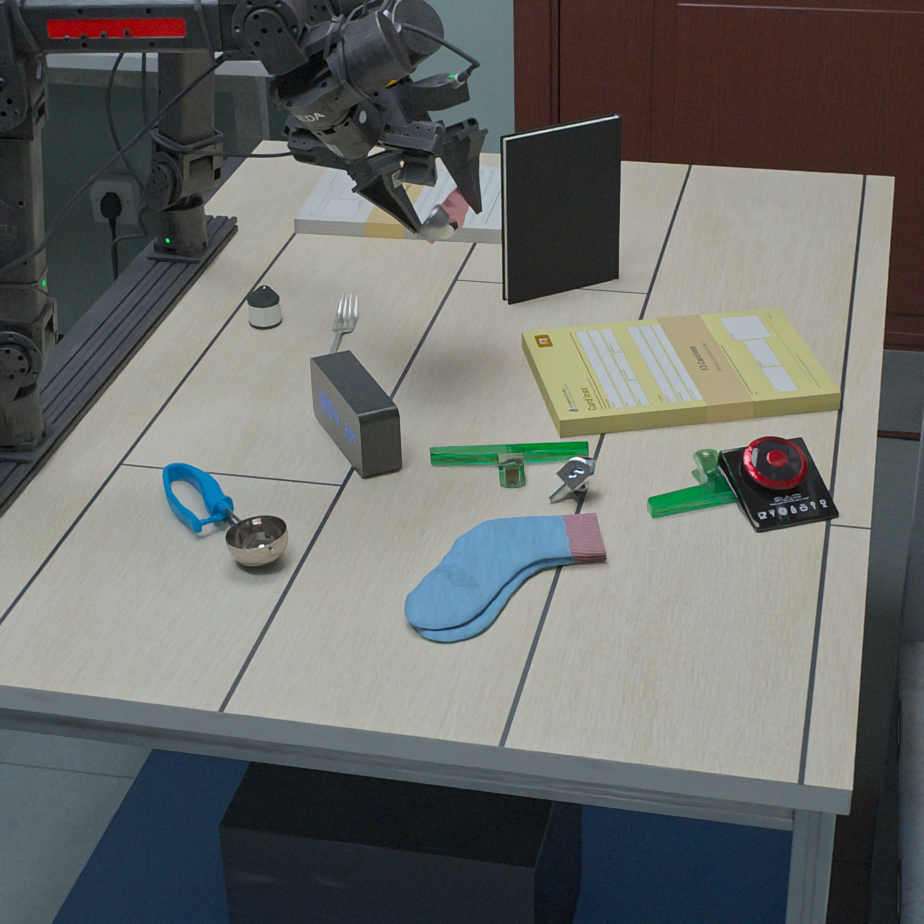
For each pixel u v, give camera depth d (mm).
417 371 2034
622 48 3154
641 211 2409
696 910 2063
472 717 1504
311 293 2216
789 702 1511
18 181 1704
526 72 3192
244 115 2777
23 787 2628
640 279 2227
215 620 1632
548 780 1492
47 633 1621
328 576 1688
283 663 1574
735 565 1687
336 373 1879
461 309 2168
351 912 1820
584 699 1521
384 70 1632
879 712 2727
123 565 1712
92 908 2090
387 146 1741
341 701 1527
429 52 1845
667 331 2057
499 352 2069
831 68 3093
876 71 3081
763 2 3067
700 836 2168
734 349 2016
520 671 1556
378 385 1854
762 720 1491
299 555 1719
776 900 2074
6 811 2585
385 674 1557
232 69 2706
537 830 1785
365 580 1681
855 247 2293
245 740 1542
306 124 1684
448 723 1498
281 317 2151
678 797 1478
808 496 1758
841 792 1419
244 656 1584
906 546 3110
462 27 3192
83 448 1904
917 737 1833
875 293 2177
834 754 1452
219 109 3360
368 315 2160
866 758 2637
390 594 1660
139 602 1659
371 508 1788
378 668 1565
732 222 2370
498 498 1798
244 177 2548
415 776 1520
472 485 1821
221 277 2263
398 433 1823
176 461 1876
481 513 1775
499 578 1649
